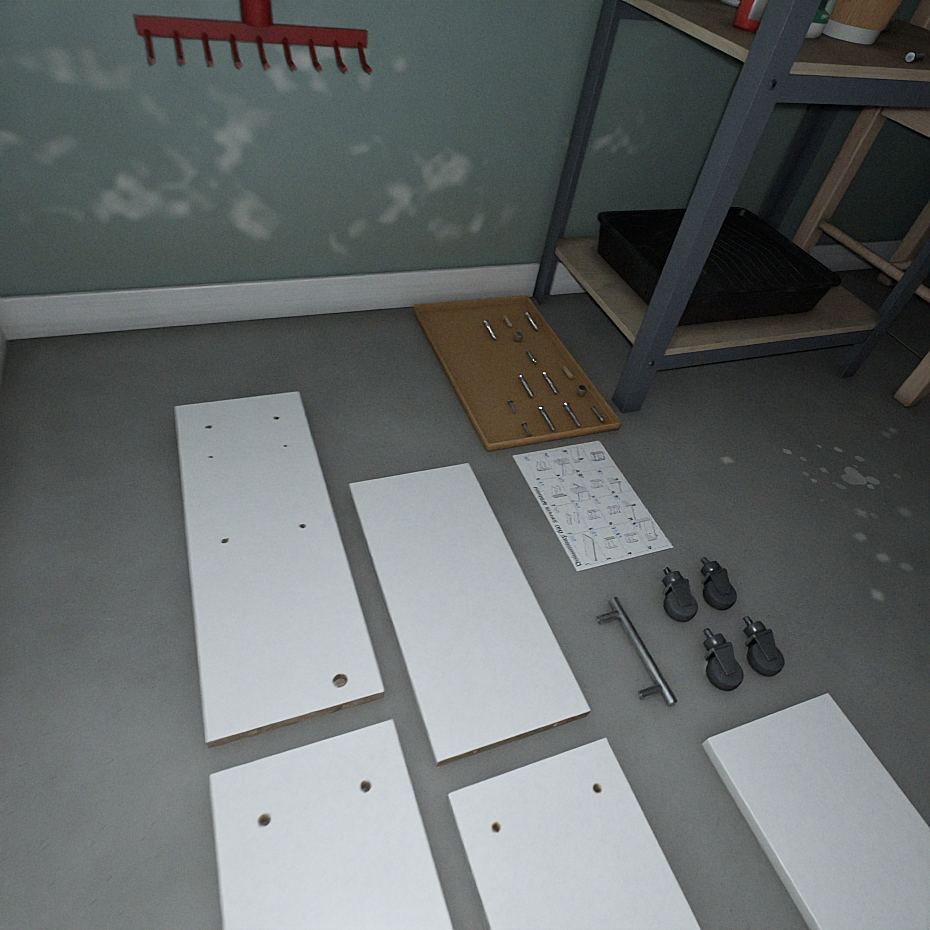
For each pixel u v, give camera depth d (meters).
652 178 1.151
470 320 1.150
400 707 0.648
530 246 1.166
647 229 1.165
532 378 1.055
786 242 1.137
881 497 0.970
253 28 0.730
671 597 0.763
